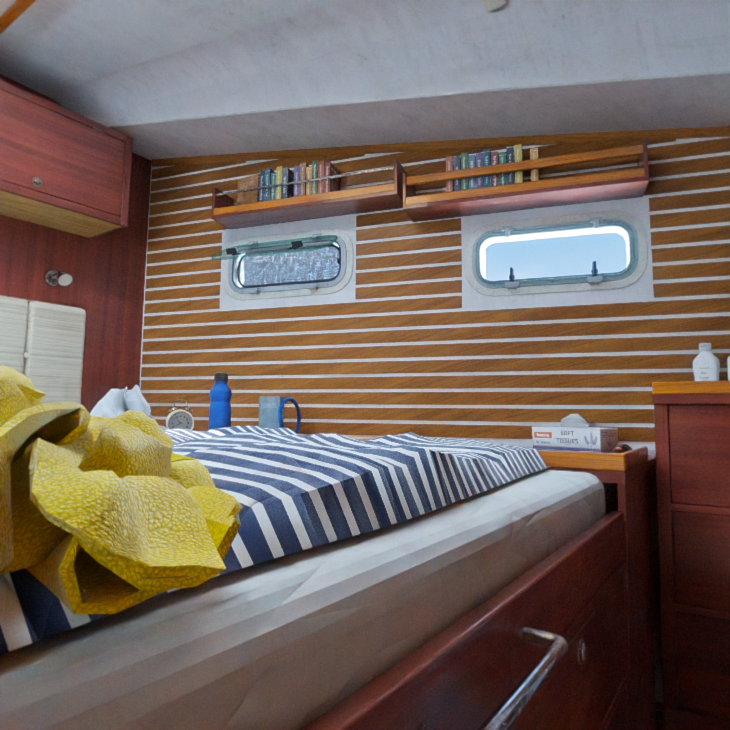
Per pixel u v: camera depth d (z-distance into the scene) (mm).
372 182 2142
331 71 1818
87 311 2264
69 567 180
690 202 1744
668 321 1734
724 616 1193
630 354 1767
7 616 241
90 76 2027
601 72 1552
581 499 885
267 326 2241
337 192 2031
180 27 1762
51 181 1903
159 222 2491
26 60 1942
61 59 1934
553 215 1893
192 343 2362
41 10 1697
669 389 1285
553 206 1890
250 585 353
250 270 2326
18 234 2056
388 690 357
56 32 1796
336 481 489
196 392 2335
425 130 1980
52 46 1866
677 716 1226
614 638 913
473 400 1924
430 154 2068
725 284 1688
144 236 2501
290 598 345
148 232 2508
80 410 263
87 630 276
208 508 248
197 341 2354
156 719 247
